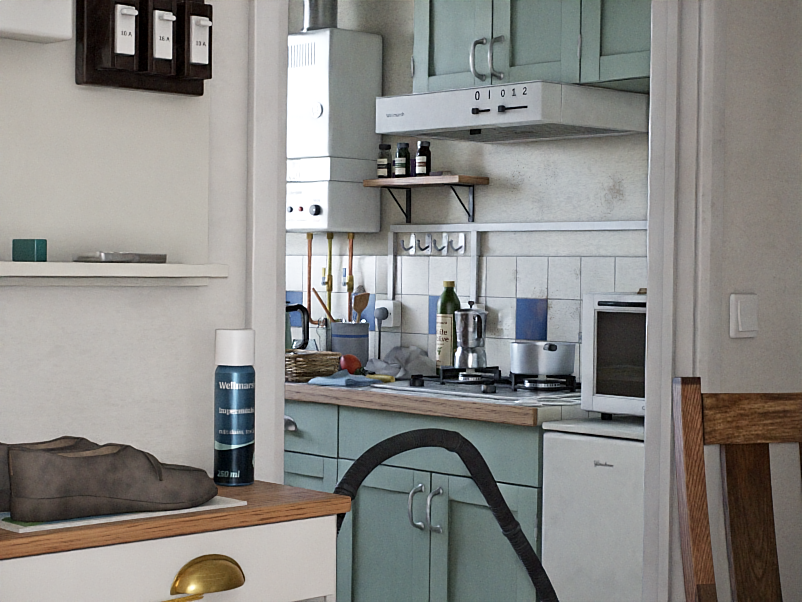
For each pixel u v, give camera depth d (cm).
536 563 283.2
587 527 344.6
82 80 185.5
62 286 188.5
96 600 165.0
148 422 197.7
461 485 376.0
